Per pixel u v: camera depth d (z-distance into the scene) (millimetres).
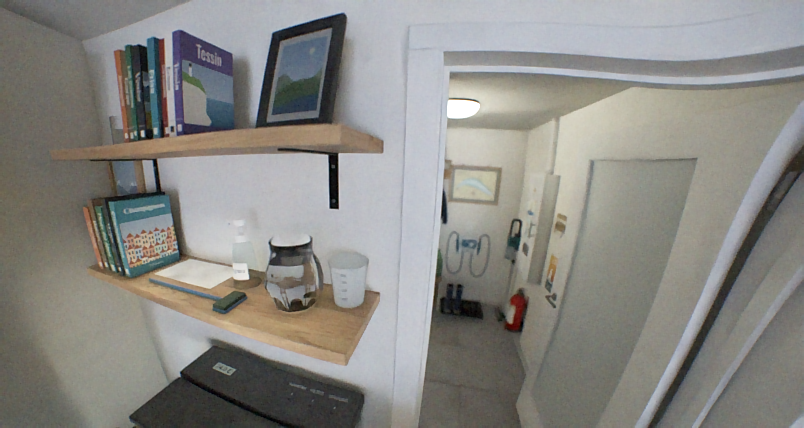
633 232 801
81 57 675
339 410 596
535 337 1926
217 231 684
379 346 630
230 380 652
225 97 462
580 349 1048
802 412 400
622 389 724
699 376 526
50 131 632
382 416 697
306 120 375
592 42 353
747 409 449
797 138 410
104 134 748
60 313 680
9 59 569
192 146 364
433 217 502
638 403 647
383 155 509
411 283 548
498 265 3007
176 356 953
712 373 494
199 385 632
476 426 1527
